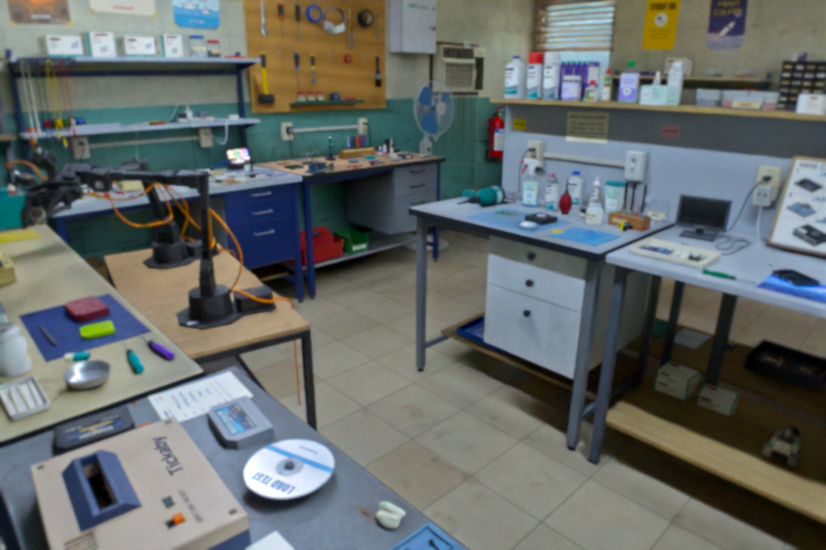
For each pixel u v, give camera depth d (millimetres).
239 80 3364
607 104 2128
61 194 1338
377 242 4128
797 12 3726
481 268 4057
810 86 3710
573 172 2330
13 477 714
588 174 2395
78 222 2956
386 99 4254
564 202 2203
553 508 1749
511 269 2042
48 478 642
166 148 3193
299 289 3368
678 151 2088
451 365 2659
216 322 1609
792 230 1745
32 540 612
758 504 1742
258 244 3090
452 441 2089
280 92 3584
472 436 2119
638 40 4615
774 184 1837
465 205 2392
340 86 3896
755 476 1616
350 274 3914
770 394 2097
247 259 3064
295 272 3346
